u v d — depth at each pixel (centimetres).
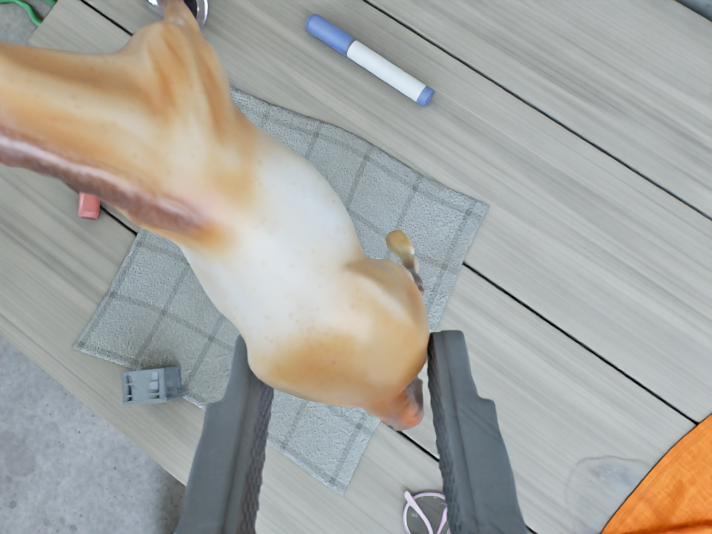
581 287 52.0
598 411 50.7
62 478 137.7
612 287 51.8
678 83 53.2
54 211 57.4
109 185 13.8
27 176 58.1
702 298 51.0
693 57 53.4
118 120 13.9
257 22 57.7
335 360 17.3
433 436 51.7
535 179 53.5
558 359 51.5
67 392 139.9
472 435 16.8
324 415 52.7
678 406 50.2
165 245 55.9
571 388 51.1
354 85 56.1
